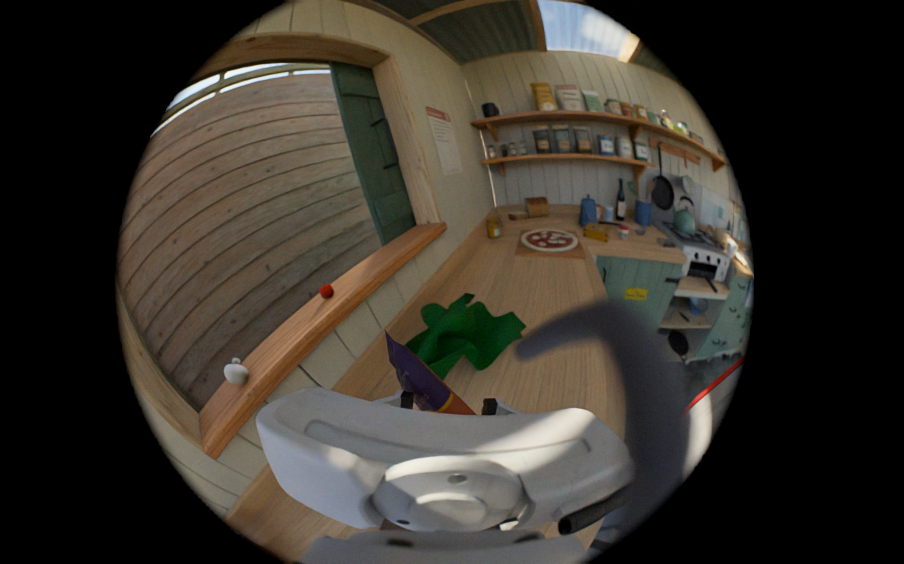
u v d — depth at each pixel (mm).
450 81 664
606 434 54
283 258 829
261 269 725
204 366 398
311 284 993
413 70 425
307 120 745
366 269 435
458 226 791
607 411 193
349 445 62
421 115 509
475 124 883
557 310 437
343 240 1164
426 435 79
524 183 1131
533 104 767
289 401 73
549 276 564
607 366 262
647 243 535
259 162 597
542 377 310
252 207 630
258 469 135
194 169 270
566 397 254
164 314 221
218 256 511
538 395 280
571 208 1043
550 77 576
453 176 732
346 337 368
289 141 702
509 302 517
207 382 392
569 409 95
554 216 996
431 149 580
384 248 541
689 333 524
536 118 759
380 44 268
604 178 811
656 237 546
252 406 163
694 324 397
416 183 601
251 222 644
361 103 410
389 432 77
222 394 157
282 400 70
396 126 500
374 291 431
